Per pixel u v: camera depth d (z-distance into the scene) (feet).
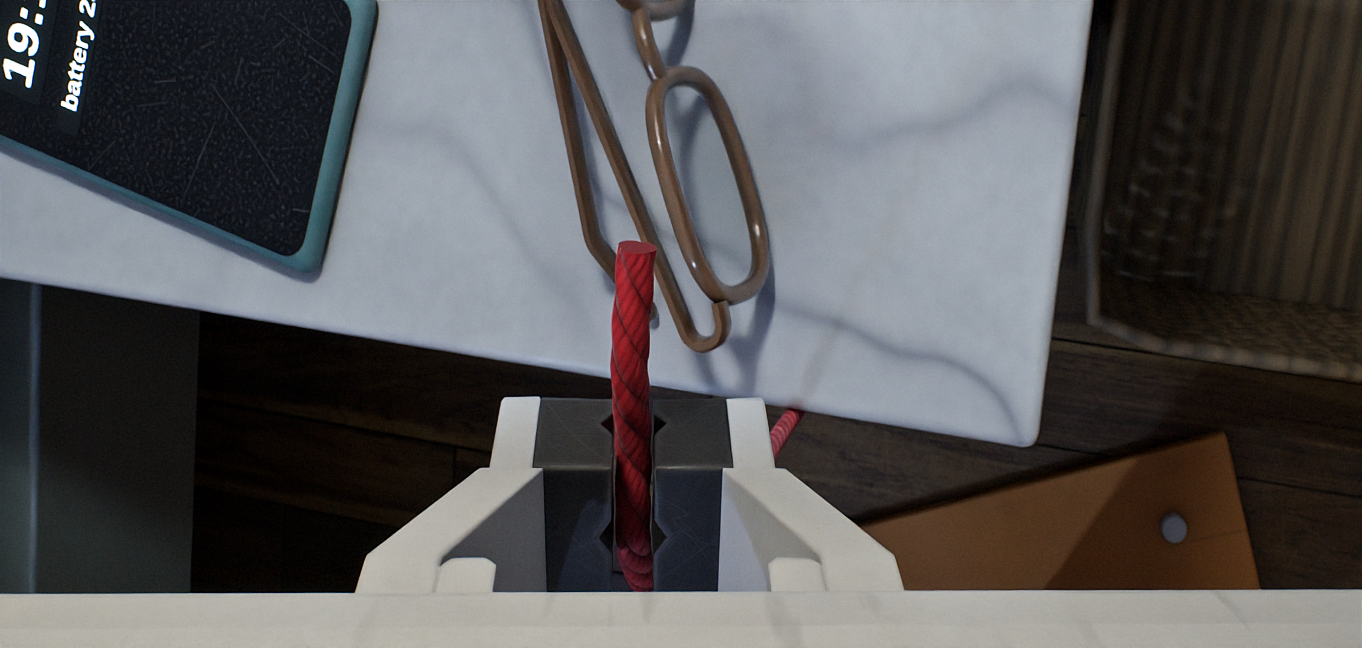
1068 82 0.987
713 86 1.024
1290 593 0.363
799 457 3.087
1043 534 2.930
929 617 0.346
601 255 1.026
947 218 1.020
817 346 1.057
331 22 1.093
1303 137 2.729
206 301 1.189
